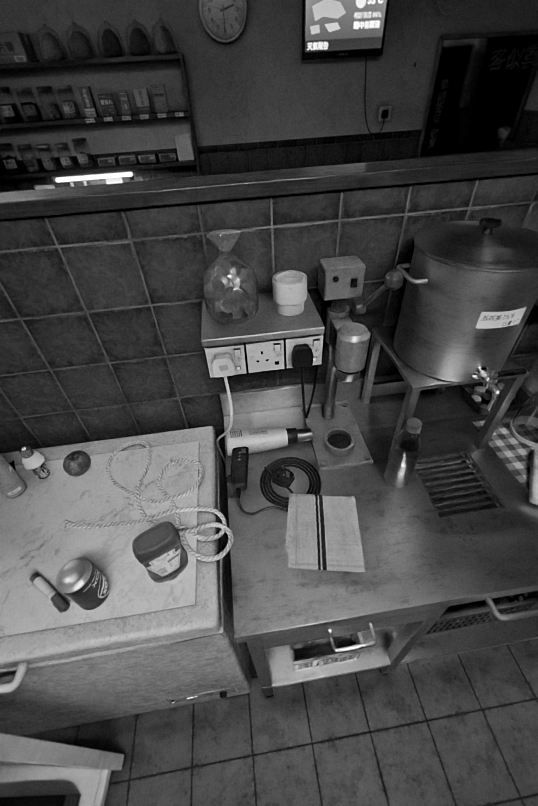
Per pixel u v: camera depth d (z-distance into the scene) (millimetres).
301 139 2712
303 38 2255
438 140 2831
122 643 680
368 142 2785
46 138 2503
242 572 755
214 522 829
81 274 787
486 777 1087
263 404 1100
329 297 780
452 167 734
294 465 949
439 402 1111
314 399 1116
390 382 1081
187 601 715
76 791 1006
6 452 1114
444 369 759
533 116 2811
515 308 653
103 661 758
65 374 953
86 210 696
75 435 1106
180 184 714
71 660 727
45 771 1039
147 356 951
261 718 1212
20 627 694
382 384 1078
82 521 859
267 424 1076
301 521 830
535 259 608
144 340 918
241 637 671
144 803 1081
